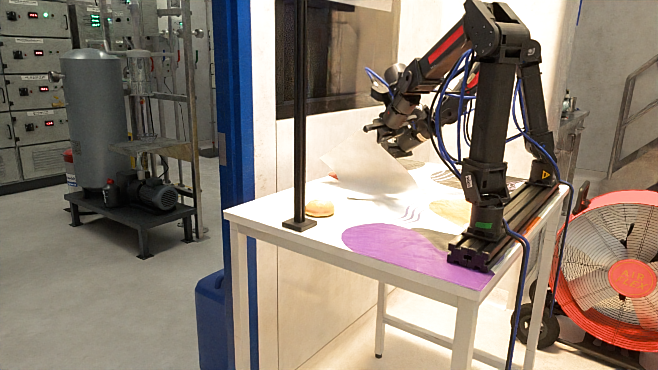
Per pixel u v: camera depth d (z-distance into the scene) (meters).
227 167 1.352
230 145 1.324
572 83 5.050
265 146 1.400
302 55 0.931
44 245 3.067
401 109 1.111
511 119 2.204
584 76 4.968
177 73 5.783
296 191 1.018
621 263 1.875
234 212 1.126
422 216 1.129
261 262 1.486
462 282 0.802
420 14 2.066
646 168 4.140
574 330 2.244
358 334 2.130
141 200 3.101
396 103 1.111
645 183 4.169
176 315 2.291
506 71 0.821
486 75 0.833
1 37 3.809
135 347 2.037
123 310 2.324
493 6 0.868
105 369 1.892
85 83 3.017
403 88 1.061
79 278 2.638
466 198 0.893
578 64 4.977
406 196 1.280
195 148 3.043
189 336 2.125
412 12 2.002
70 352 1.993
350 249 0.927
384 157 1.290
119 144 2.904
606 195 2.029
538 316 1.539
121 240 3.178
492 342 2.134
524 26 0.822
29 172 4.174
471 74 1.210
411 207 1.195
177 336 2.123
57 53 4.173
